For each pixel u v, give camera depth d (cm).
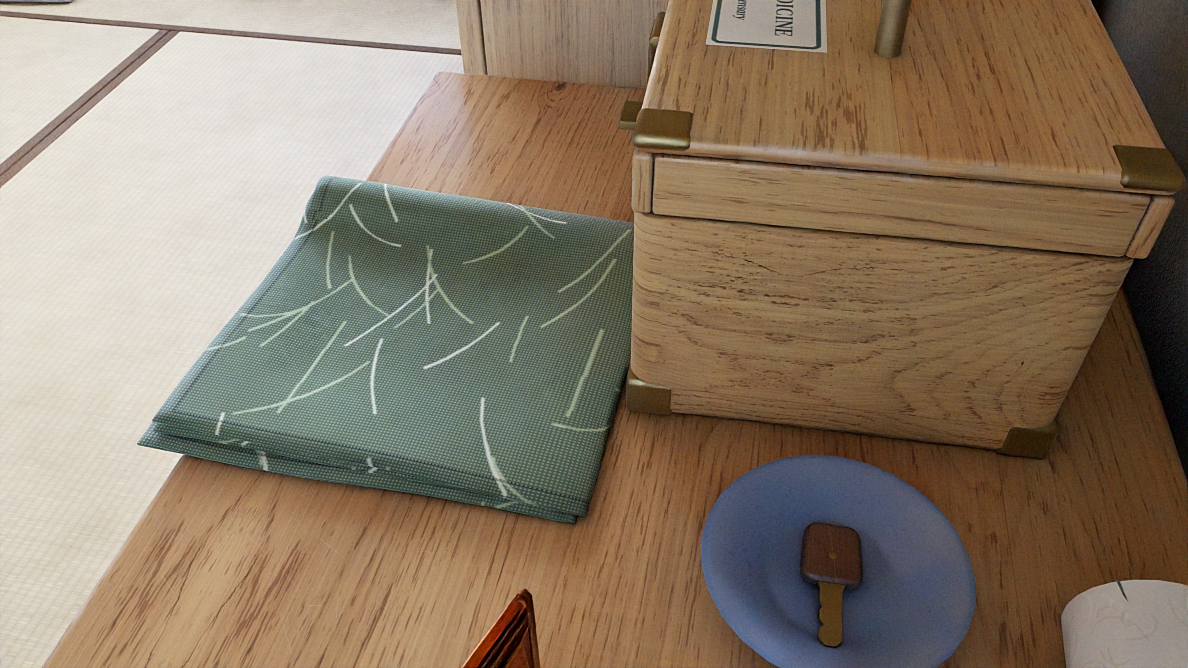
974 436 43.3
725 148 35.1
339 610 38.5
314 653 37.1
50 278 175.2
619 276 52.2
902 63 39.3
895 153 34.3
